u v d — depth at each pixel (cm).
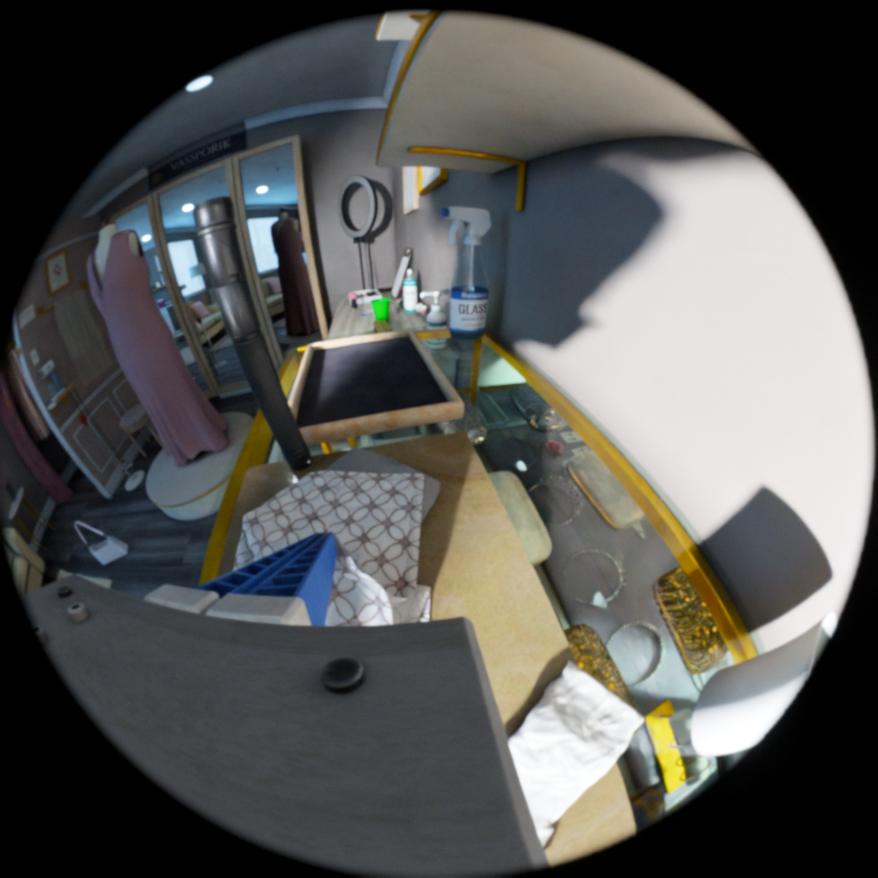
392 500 21.0
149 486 116.5
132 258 60.2
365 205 159.1
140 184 71.3
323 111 94.7
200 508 119.7
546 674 12.6
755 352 11.6
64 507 108.1
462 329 50.3
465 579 17.8
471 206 51.8
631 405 26.5
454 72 8.1
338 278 194.7
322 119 100.1
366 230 146.8
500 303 51.9
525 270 40.3
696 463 19.1
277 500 20.4
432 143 24.2
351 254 183.8
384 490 21.8
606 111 9.2
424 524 21.3
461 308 47.3
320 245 172.1
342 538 18.1
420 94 11.6
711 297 14.0
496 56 5.4
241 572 8.4
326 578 10.4
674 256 15.9
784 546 9.6
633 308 22.8
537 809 5.6
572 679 11.8
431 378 37.6
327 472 23.2
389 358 43.1
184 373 111.8
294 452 23.9
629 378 26.0
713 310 14.3
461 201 55.9
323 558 10.6
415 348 46.2
